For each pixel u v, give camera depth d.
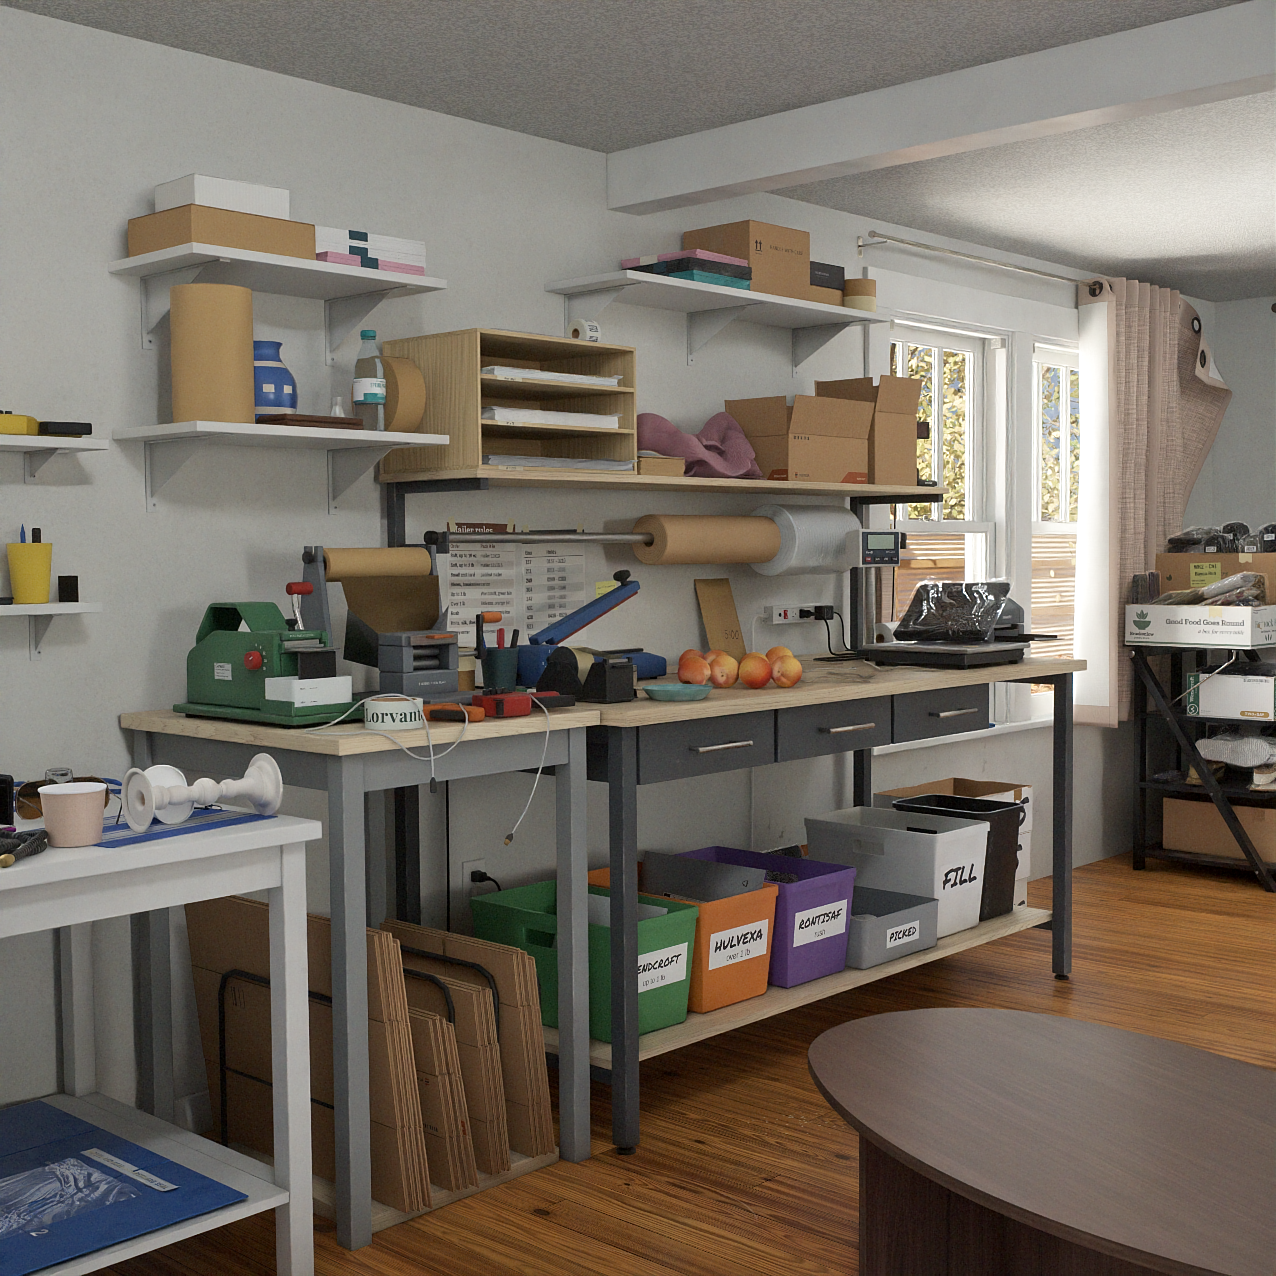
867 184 4.535
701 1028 3.464
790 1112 3.468
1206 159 4.277
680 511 4.407
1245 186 4.603
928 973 4.590
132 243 3.126
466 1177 2.988
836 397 4.558
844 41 3.254
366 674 3.655
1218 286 6.380
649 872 3.910
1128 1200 1.963
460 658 3.587
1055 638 4.442
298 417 3.150
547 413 3.566
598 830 4.215
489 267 3.882
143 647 3.249
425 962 3.268
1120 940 4.954
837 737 3.695
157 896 2.440
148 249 3.091
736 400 4.314
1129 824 6.391
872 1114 2.269
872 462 4.487
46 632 3.100
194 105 3.294
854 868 3.899
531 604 4.015
